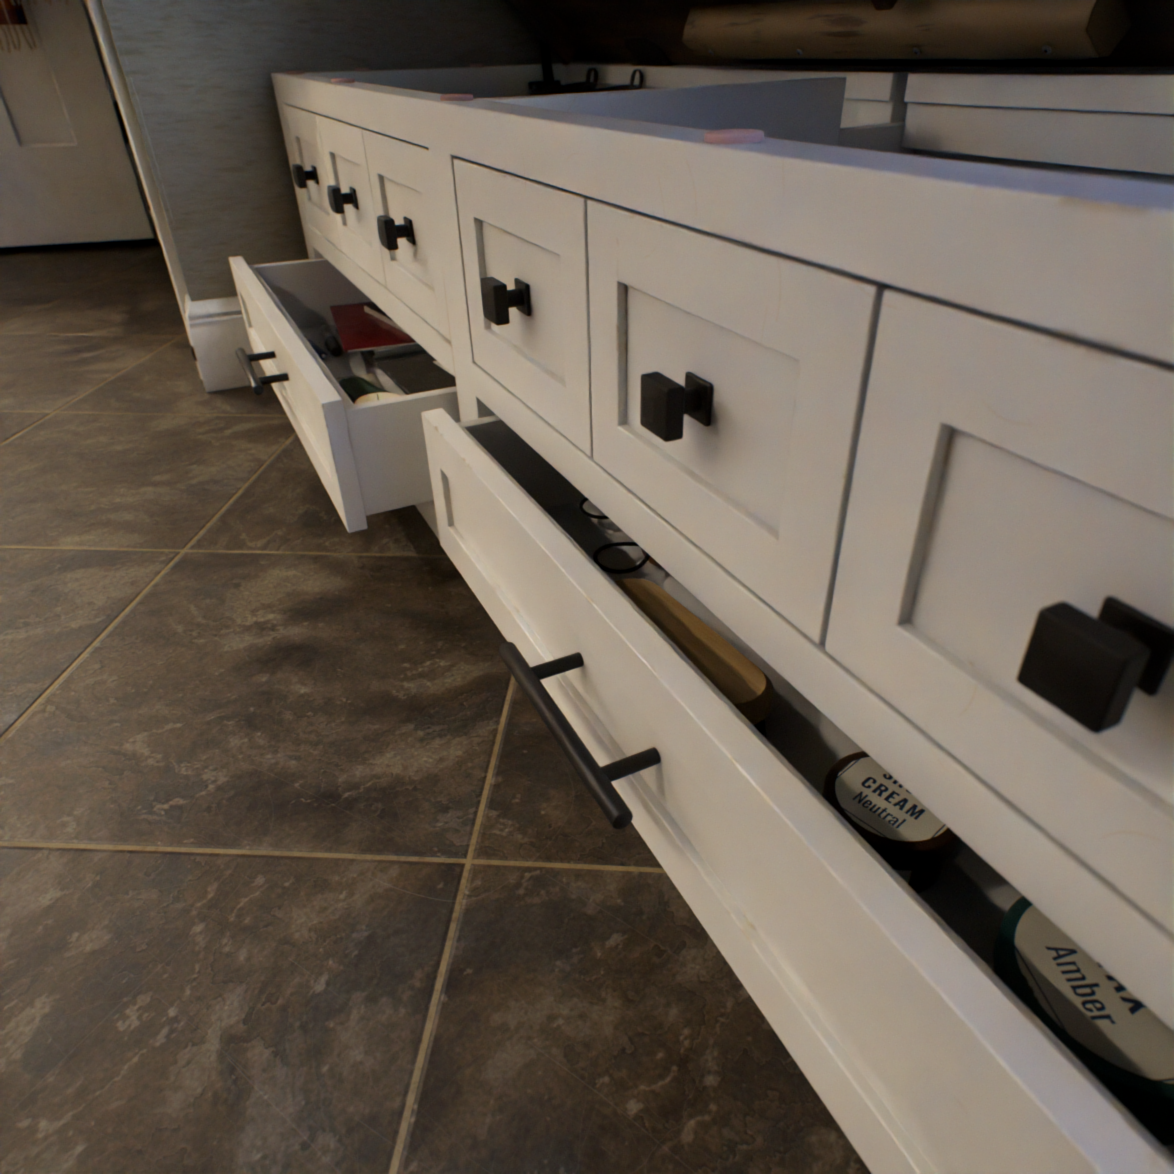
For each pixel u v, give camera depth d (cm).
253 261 135.7
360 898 56.5
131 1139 44.8
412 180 74.4
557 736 46.7
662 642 43.7
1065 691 23.4
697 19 97.2
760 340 35.5
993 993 27.6
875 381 30.1
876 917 29.9
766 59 98.4
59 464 117.1
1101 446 23.2
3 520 103.5
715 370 40.2
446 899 56.2
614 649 45.7
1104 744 26.3
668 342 43.4
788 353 34.1
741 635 43.1
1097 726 23.2
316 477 111.9
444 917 55.1
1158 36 60.9
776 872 35.5
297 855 59.7
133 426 128.3
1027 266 23.7
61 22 212.2
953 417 27.4
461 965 52.2
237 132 126.7
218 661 78.8
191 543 97.7
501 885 57.0
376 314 126.4
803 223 31.2
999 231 24.2
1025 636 27.9
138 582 90.8
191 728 71.1
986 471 27.5
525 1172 42.8
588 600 47.4
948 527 29.6
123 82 122.7
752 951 39.8
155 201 130.9
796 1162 42.9
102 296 195.3
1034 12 62.6
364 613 84.8
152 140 122.8
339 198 96.8
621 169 41.9
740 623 42.9
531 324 59.7
